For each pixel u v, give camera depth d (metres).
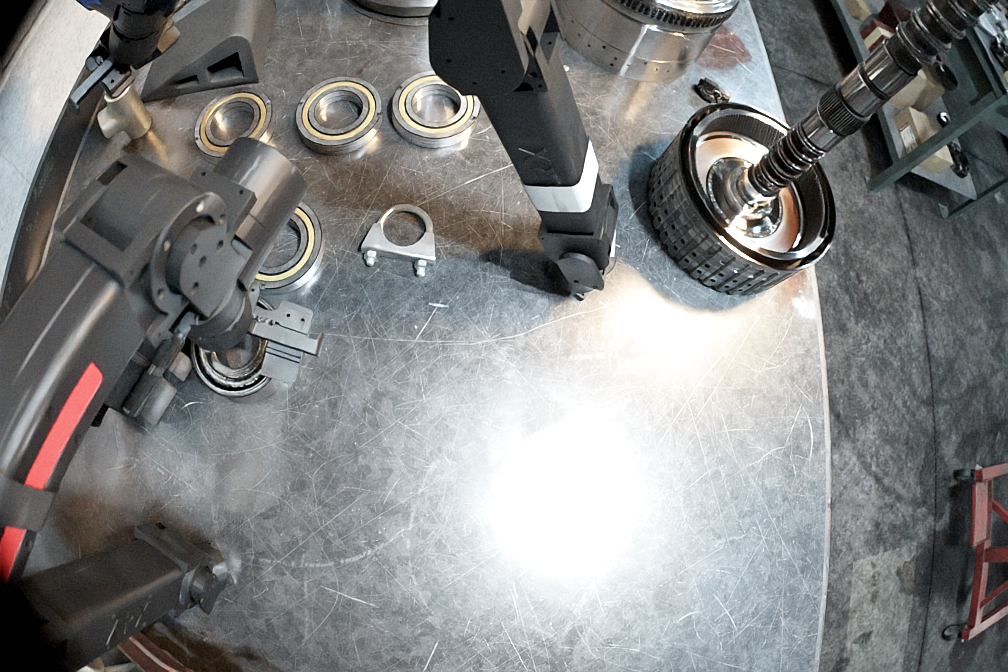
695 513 0.594
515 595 0.527
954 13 0.288
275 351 0.384
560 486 0.570
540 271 0.631
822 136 0.489
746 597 0.579
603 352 0.622
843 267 1.906
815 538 0.619
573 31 0.713
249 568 0.468
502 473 0.561
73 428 0.160
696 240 0.616
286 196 0.294
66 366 0.147
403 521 0.524
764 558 0.597
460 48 0.277
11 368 0.131
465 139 0.656
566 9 0.701
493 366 0.589
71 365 0.150
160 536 0.355
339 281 0.575
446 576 0.517
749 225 0.647
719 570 0.581
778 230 0.660
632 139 0.713
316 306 0.562
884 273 1.963
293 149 0.602
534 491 0.563
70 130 0.489
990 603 1.703
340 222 0.592
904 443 1.772
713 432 0.626
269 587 0.468
